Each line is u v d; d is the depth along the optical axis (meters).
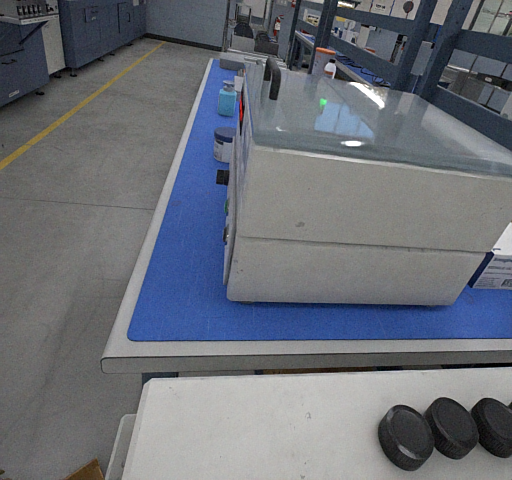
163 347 0.383
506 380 0.324
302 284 0.438
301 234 0.391
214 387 0.264
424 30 1.501
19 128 2.426
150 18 6.388
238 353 0.395
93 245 1.595
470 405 0.294
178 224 0.575
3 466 0.869
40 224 1.643
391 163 0.359
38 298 1.300
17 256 1.451
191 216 0.601
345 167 0.350
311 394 0.274
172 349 0.383
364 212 0.387
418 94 1.411
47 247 1.528
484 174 0.388
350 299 0.469
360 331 0.456
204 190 0.685
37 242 1.541
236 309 0.447
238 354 0.394
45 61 2.953
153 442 0.225
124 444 0.264
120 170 2.214
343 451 0.243
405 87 1.631
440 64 1.338
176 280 0.469
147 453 0.219
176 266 0.491
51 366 1.099
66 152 2.272
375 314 0.488
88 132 2.591
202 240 0.552
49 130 2.490
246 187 0.348
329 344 0.431
